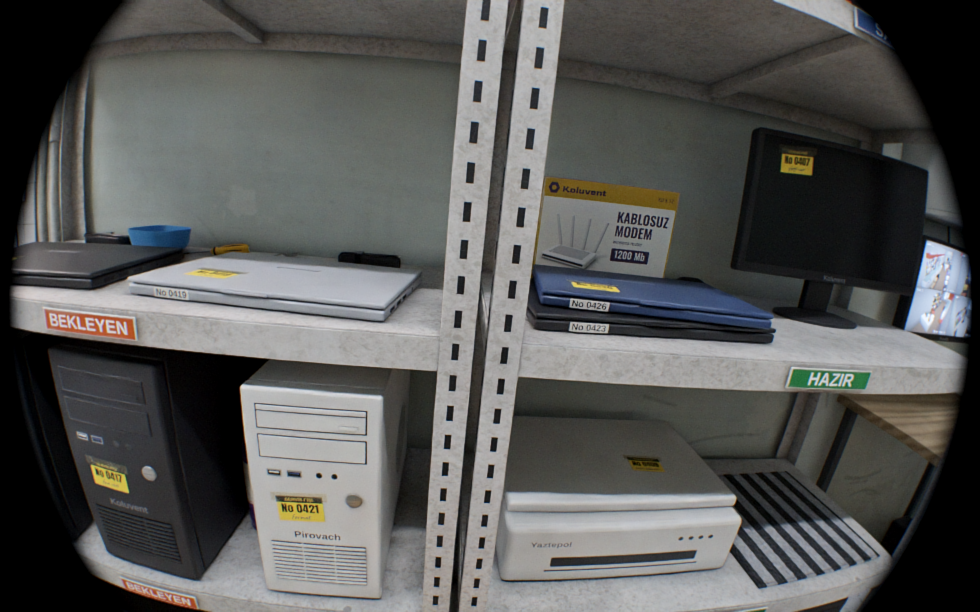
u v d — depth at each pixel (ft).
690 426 3.391
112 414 1.548
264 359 2.439
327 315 1.553
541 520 2.048
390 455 2.037
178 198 2.669
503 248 1.404
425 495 2.704
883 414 2.962
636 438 2.762
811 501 2.870
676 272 3.025
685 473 2.411
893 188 2.196
